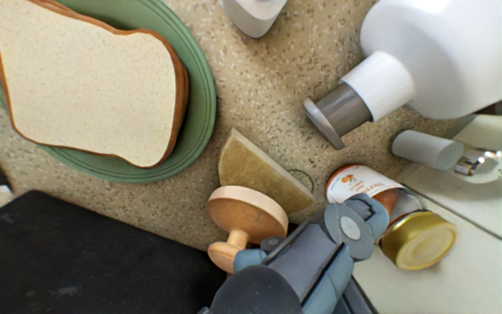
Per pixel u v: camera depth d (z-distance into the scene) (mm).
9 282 123
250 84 167
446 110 111
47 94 115
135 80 119
